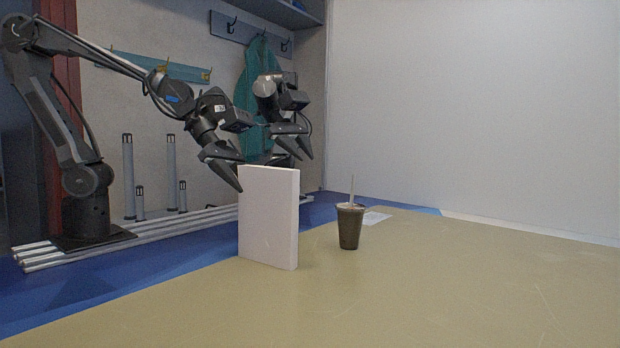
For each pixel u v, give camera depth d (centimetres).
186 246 69.7
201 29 186.5
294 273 58.1
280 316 44.6
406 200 119.8
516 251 73.0
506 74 97.1
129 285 52.0
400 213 104.5
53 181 136.6
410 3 113.0
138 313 44.2
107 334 39.6
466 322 44.6
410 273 59.7
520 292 53.7
